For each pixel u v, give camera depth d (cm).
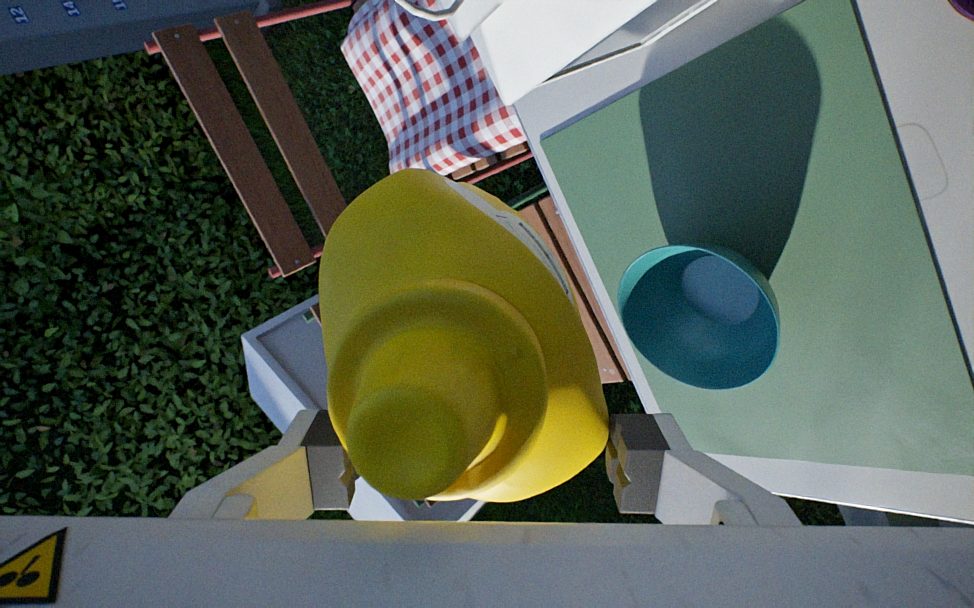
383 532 8.5
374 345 9.6
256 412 224.8
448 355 8.6
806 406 51.6
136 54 226.3
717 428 60.1
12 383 200.3
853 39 36.6
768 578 7.7
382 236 11.9
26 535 8.3
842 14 36.4
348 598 7.3
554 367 10.9
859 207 40.9
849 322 45.3
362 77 109.7
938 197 37.7
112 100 222.3
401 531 8.5
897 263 41.0
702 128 46.0
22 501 201.0
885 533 8.5
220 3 184.5
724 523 9.7
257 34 93.8
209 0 182.3
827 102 39.2
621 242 57.1
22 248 201.0
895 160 38.1
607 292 61.6
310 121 218.1
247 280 254.4
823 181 41.7
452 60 92.3
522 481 12.5
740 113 43.5
